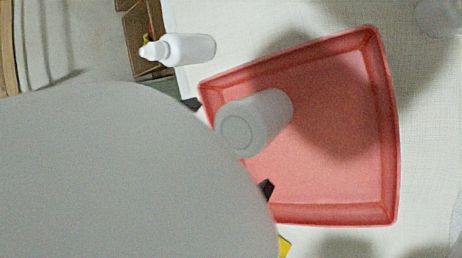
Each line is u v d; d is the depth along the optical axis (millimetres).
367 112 144
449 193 113
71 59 1041
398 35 119
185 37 188
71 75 1045
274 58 161
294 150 195
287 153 201
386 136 132
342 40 130
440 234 120
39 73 871
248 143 115
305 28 165
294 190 208
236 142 120
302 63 165
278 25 179
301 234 235
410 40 114
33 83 842
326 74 157
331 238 210
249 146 114
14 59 731
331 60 150
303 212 199
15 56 734
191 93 270
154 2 1128
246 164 237
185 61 197
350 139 159
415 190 138
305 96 174
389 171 135
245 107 109
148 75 1542
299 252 246
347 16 140
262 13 184
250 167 235
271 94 135
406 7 107
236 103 113
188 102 69
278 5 172
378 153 146
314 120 175
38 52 855
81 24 1078
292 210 209
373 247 176
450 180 112
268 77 189
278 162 210
